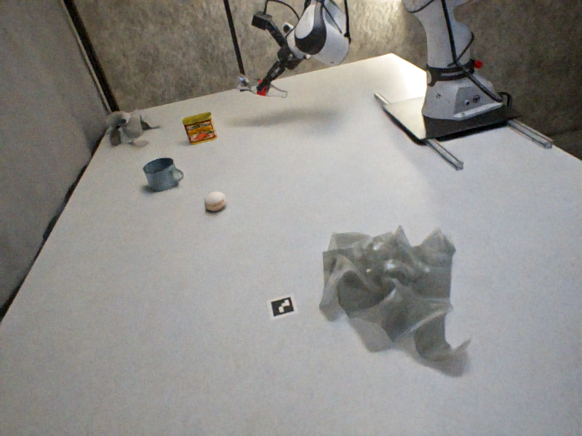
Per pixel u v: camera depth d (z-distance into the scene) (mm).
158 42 1973
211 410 600
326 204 988
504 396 545
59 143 1300
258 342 686
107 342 744
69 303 851
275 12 1988
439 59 1129
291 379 619
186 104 1830
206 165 1280
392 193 979
